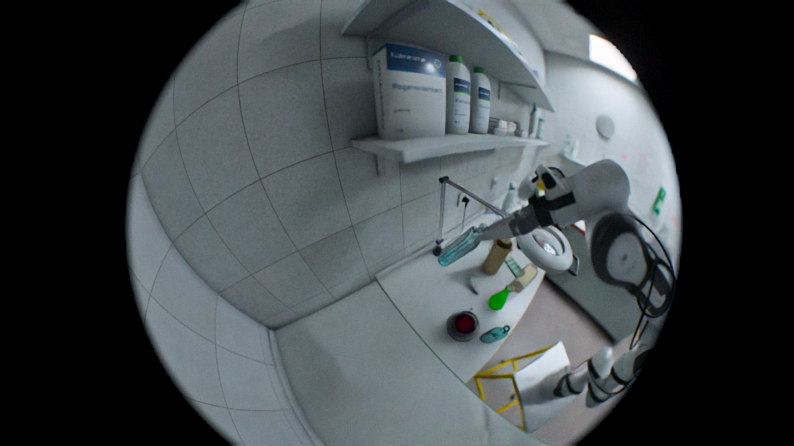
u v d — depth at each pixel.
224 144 0.165
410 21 0.139
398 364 0.445
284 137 0.261
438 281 0.725
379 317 0.599
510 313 0.549
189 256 0.161
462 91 0.284
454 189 0.755
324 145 0.333
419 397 0.338
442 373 0.406
